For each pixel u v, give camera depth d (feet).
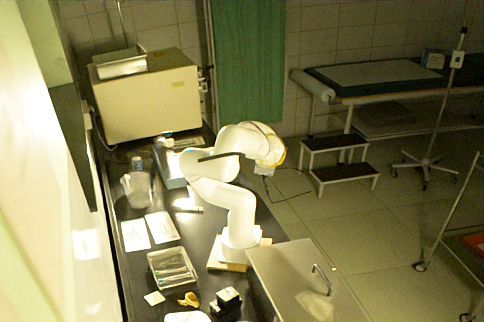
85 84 9.799
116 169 6.542
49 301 1.333
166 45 9.091
